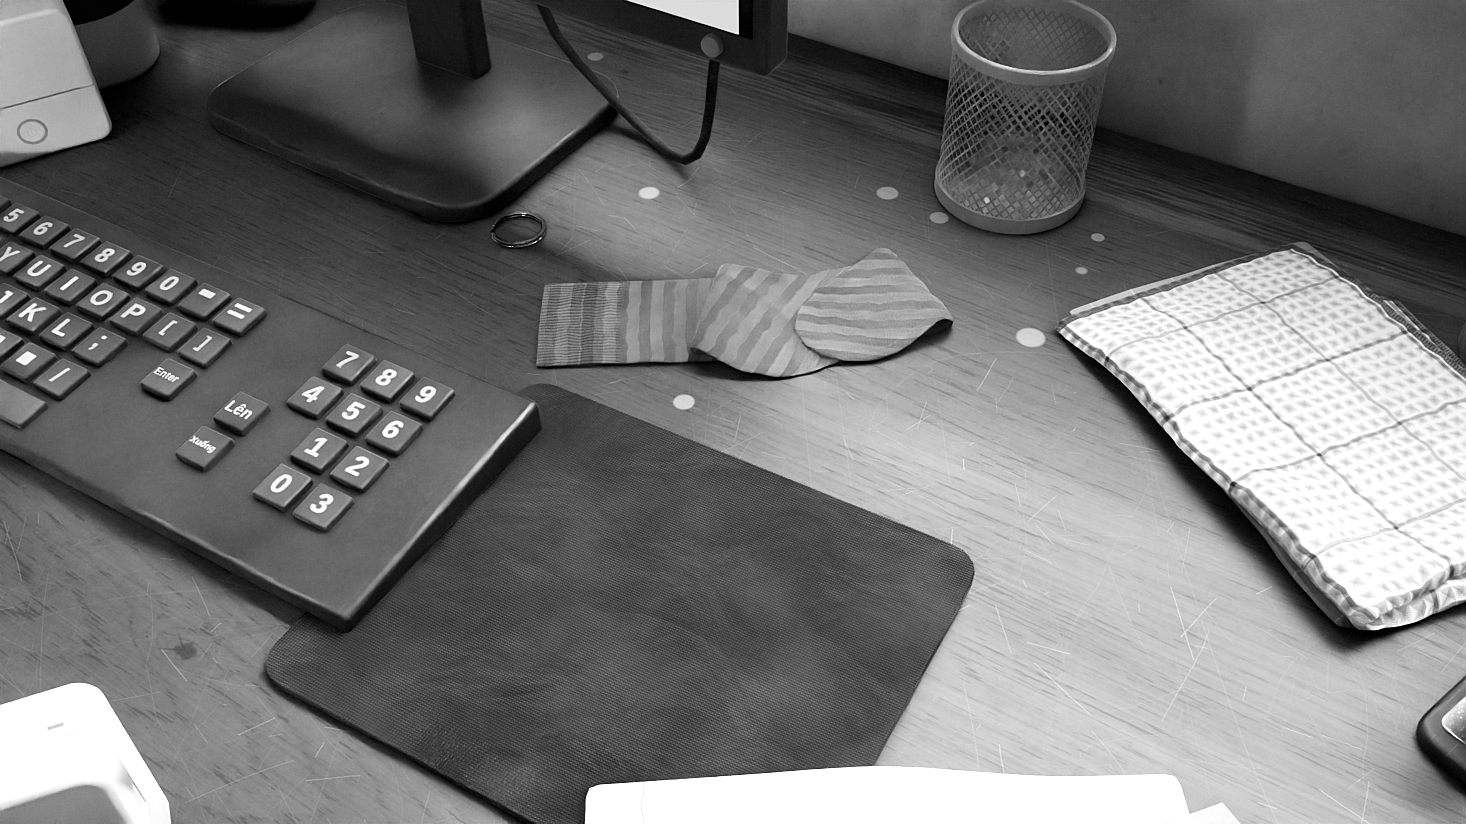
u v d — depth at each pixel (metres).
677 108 0.813
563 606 0.544
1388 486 0.569
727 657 0.525
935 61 0.832
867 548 0.563
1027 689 0.517
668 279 0.697
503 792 0.485
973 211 0.718
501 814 0.483
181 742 0.506
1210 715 0.508
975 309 0.677
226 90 0.811
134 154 0.785
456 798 0.488
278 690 0.522
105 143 0.794
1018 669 0.524
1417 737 0.500
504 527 0.574
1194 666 0.524
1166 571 0.557
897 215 0.733
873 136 0.788
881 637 0.531
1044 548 0.567
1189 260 0.702
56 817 0.407
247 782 0.494
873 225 0.727
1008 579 0.555
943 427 0.618
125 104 0.824
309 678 0.521
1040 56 0.790
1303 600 0.546
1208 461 0.581
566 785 0.486
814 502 0.581
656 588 0.549
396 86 0.812
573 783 0.487
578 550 0.564
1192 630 0.536
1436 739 0.490
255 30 0.887
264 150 0.784
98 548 0.574
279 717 0.513
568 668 0.522
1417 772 0.490
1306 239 0.713
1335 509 0.558
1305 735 0.501
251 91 0.810
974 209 0.731
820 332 0.659
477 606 0.544
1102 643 0.532
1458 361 0.629
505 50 0.840
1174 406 0.601
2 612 0.550
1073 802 0.482
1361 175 0.728
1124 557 0.563
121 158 0.783
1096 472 0.597
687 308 0.677
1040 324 0.668
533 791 0.485
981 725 0.506
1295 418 0.598
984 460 0.603
